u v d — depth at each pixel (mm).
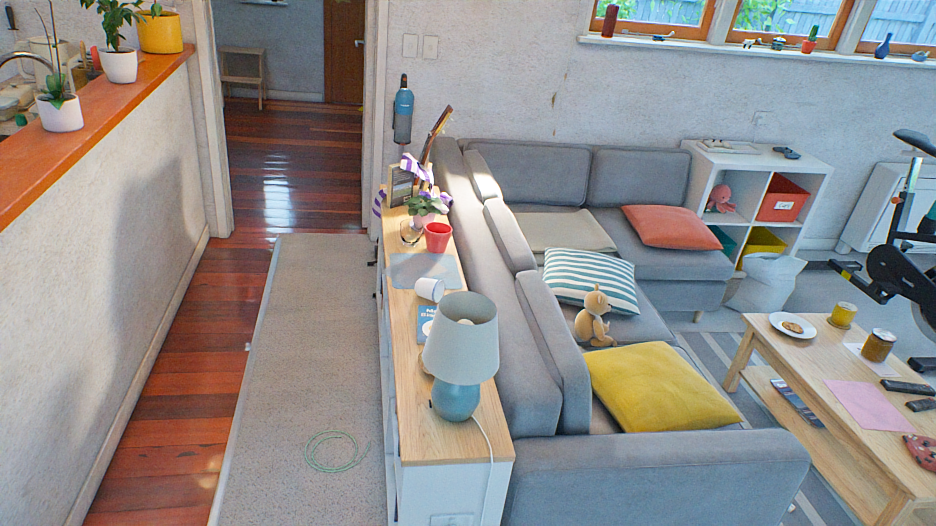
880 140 3936
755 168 3424
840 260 4207
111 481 2079
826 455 2346
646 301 2660
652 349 2127
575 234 3101
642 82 3485
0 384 1486
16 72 2978
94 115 1997
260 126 5327
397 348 1799
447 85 3322
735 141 3659
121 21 2112
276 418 2397
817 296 3729
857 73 3665
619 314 2524
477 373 1432
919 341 3406
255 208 3951
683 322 3314
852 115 3809
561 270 2577
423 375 1707
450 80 3310
